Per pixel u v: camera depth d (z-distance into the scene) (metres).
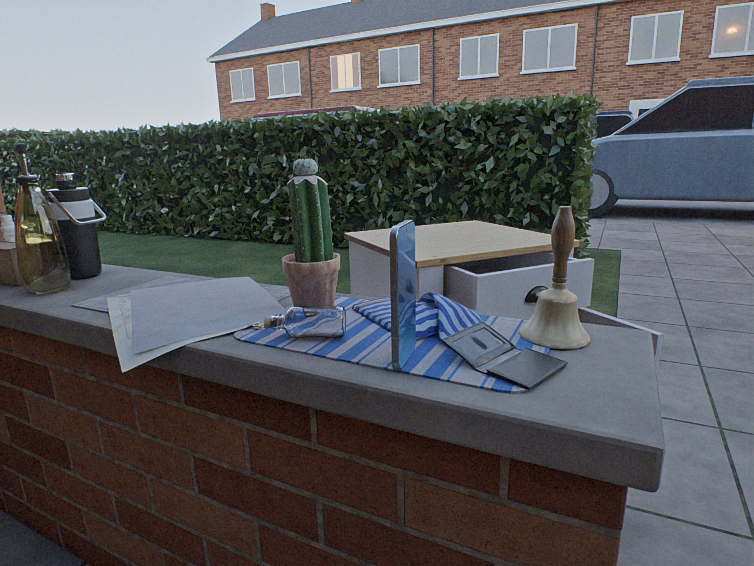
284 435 0.599
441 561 0.532
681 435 1.336
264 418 0.608
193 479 0.713
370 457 0.543
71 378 0.808
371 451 0.540
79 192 0.918
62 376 0.820
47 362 0.833
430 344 0.573
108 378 0.754
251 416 0.619
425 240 1.203
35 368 0.859
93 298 0.807
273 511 0.645
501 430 0.426
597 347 0.555
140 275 0.971
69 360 0.796
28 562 0.967
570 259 1.064
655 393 0.449
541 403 0.437
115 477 0.820
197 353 0.592
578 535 0.448
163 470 0.745
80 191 0.919
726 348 1.898
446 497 0.508
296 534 0.635
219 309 0.725
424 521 0.529
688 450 1.269
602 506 0.430
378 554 0.574
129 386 0.732
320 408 0.520
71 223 0.913
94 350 0.701
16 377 0.904
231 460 0.660
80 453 0.858
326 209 0.681
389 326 0.621
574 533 0.449
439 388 0.471
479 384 0.471
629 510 1.066
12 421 0.961
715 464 1.208
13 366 0.899
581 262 1.017
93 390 0.784
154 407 0.714
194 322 0.670
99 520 0.888
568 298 0.557
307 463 0.592
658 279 2.916
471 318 0.613
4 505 1.095
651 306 2.428
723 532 0.991
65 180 0.913
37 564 0.962
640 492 1.121
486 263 1.349
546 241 1.146
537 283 0.979
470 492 0.492
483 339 0.548
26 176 0.811
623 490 0.418
